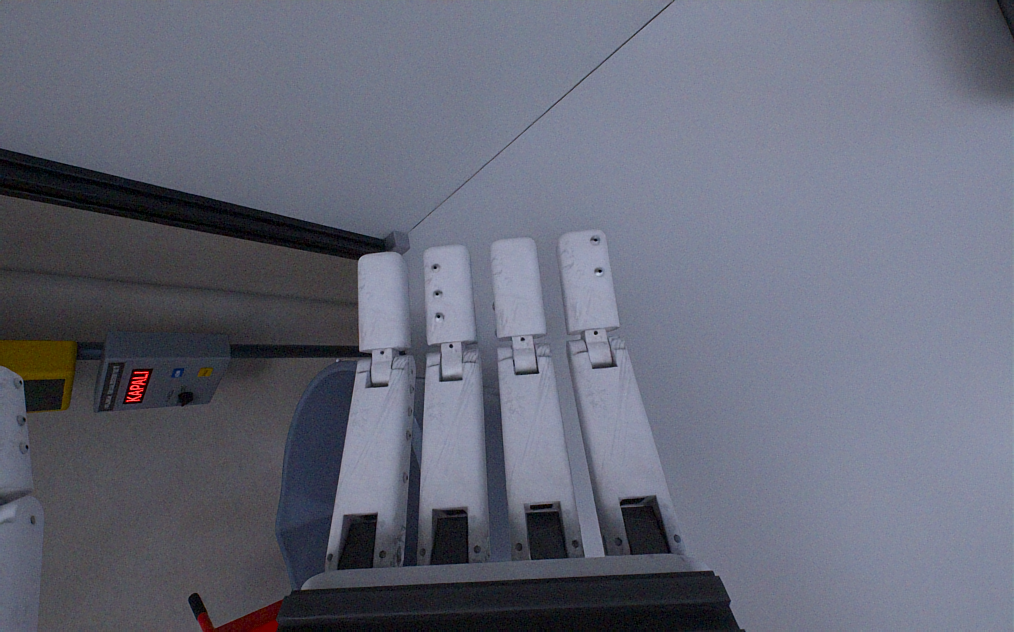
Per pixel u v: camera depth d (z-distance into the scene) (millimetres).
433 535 85
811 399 365
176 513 1135
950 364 309
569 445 531
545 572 69
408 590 66
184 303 1348
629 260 495
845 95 366
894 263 335
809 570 356
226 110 483
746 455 395
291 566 469
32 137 459
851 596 336
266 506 1292
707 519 413
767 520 379
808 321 371
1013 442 286
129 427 1134
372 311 112
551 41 498
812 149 380
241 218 632
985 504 292
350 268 1498
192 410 1251
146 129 482
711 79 447
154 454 1149
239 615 1146
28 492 86
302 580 462
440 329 110
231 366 1375
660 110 485
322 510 521
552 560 71
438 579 70
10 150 467
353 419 101
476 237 689
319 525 512
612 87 532
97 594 978
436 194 734
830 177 369
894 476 325
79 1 354
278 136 536
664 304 462
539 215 598
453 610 63
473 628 62
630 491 84
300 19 409
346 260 1435
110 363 822
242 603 1161
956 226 313
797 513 365
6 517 77
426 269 114
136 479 1104
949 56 324
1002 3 298
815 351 366
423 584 68
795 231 383
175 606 1064
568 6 462
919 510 314
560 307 559
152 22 382
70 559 969
